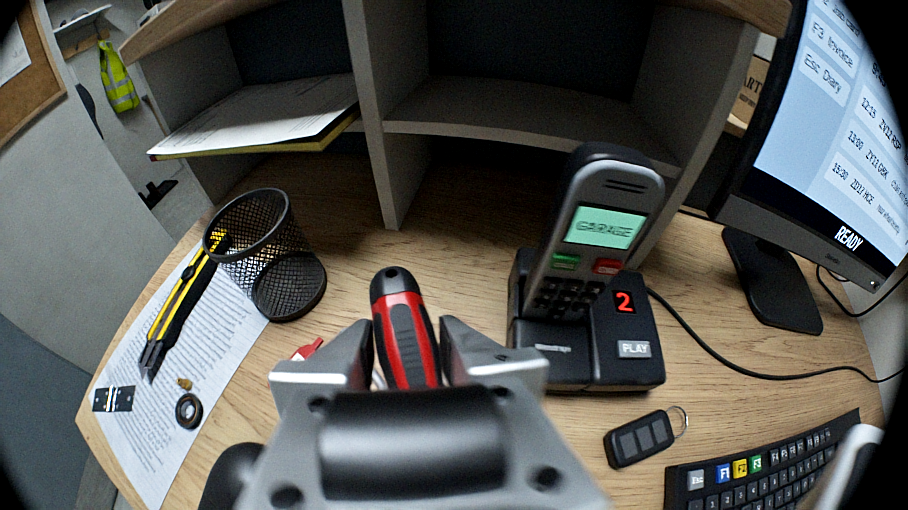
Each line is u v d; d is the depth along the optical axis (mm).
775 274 228
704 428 149
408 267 281
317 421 56
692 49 132
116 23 899
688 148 161
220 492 112
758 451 106
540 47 254
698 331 210
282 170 422
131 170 1639
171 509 114
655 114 210
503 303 250
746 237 276
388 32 185
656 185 100
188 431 165
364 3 141
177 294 245
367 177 387
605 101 261
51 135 338
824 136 79
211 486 114
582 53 244
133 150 1605
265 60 323
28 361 251
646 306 198
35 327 341
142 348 213
